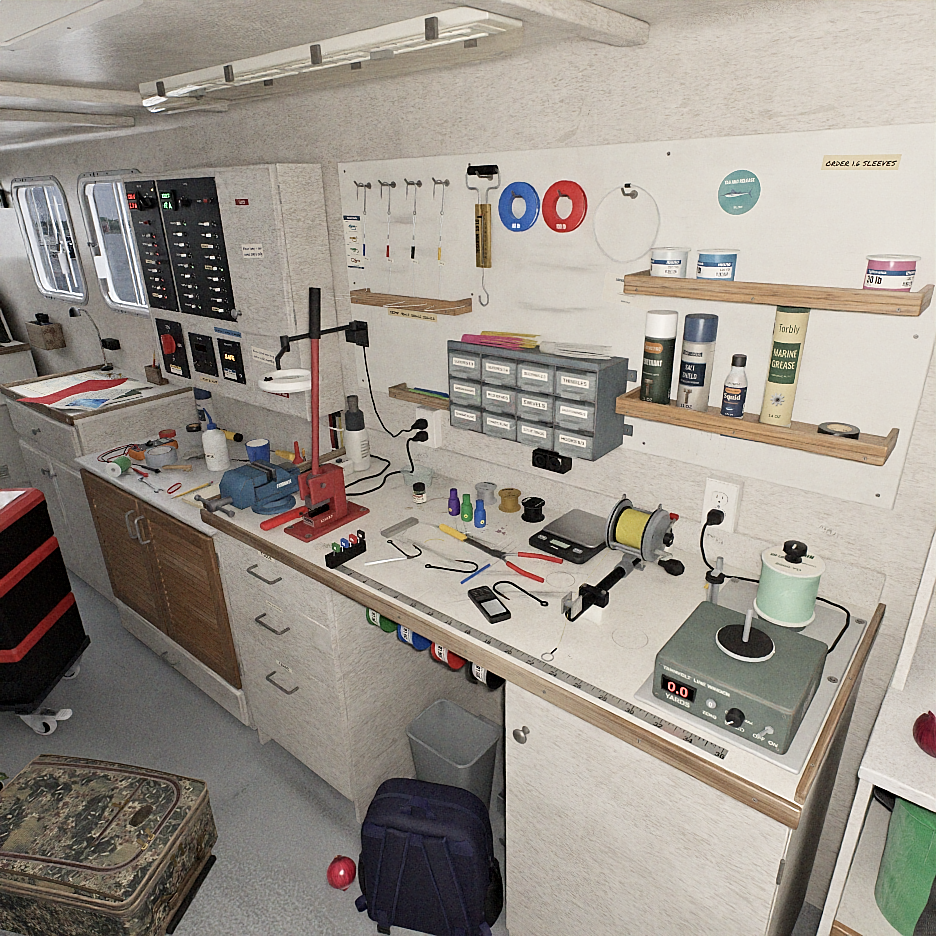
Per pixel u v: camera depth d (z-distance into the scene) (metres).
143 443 2.704
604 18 1.136
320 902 1.752
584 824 1.284
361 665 1.800
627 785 1.175
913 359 1.187
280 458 2.511
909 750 1.034
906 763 1.011
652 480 1.619
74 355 3.733
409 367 2.020
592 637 1.312
